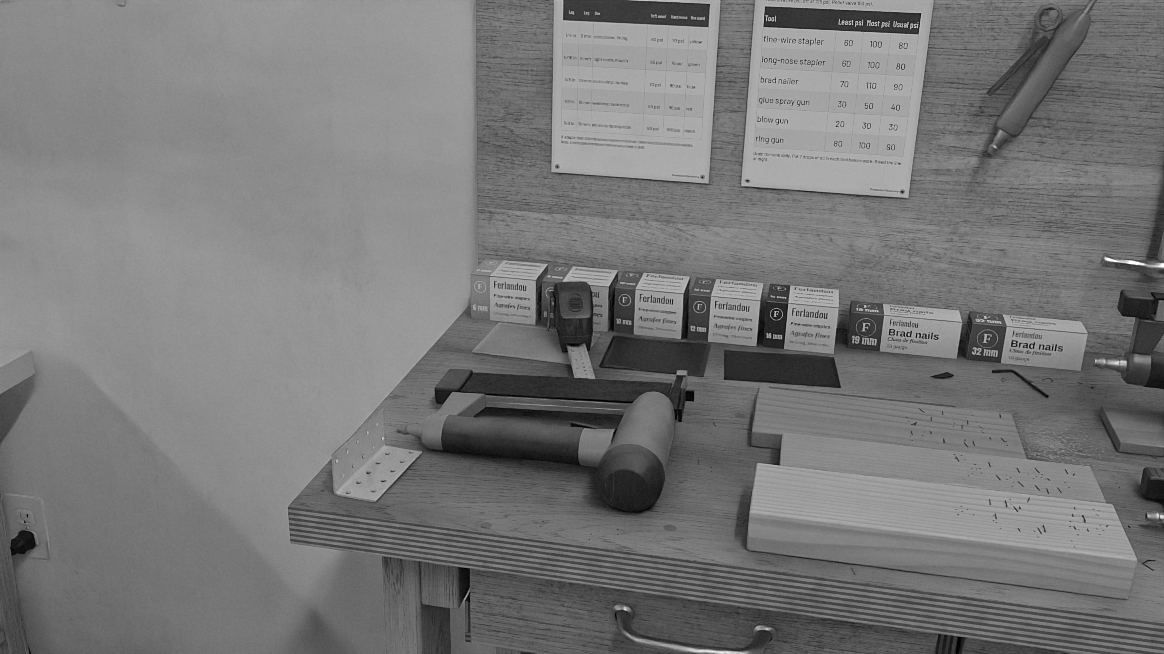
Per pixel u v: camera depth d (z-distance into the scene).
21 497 1.839
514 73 1.419
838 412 1.171
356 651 1.815
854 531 0.927
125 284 1.665
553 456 1.059
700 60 1.364
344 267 1.582
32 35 1.557
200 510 1.781
